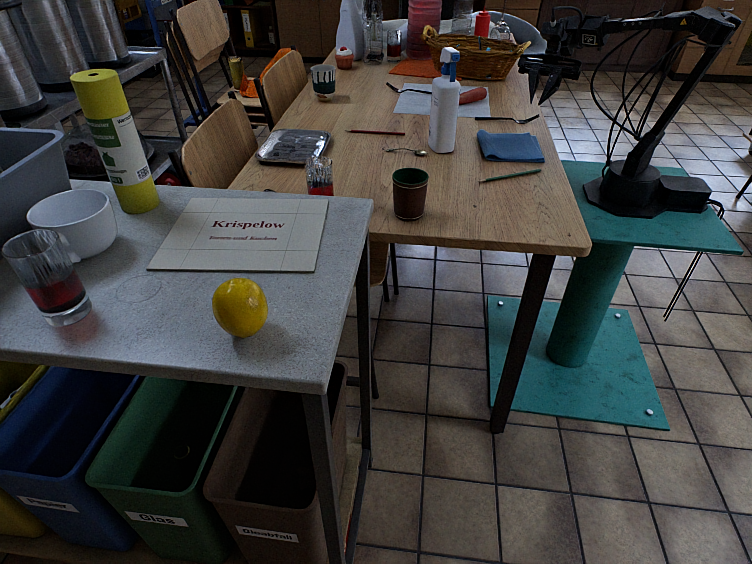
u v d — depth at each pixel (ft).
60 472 3.542
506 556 3.878
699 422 4.849
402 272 6.735
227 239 2.397
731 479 4.383
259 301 1.796
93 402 3.837
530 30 8.937
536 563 3.838
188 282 2.162
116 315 1.995
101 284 2.151
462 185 3.679
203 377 1.794
